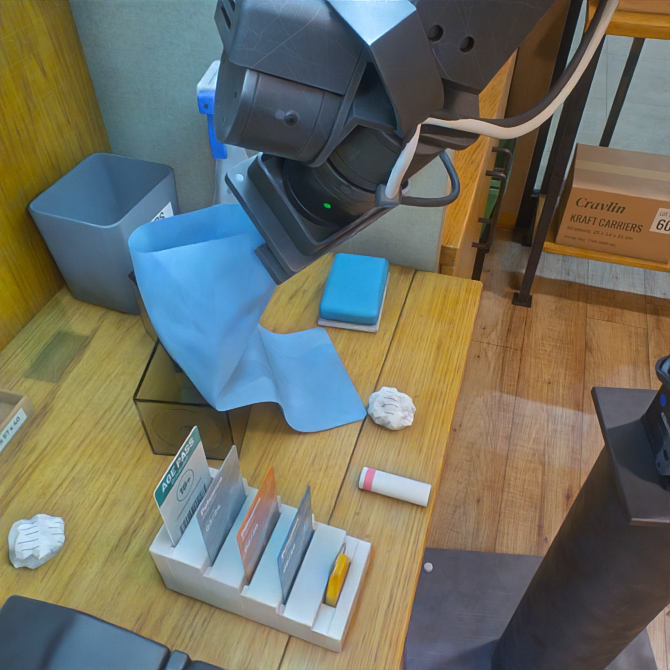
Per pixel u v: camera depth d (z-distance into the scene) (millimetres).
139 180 672
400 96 248
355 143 292
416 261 704
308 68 252
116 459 535
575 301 1997
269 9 233
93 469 528
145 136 701
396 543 476
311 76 254
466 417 1679
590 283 2058
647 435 681
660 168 1783
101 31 627
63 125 645
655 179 1743
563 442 1616
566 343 1867
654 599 759
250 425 557
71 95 647
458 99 292
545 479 1540
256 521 398
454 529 1451
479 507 1490
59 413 571
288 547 387
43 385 595
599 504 724
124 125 700
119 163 667
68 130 654
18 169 598
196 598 447
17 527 461
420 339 629
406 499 492
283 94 257
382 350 620
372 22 232
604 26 303
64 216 646
